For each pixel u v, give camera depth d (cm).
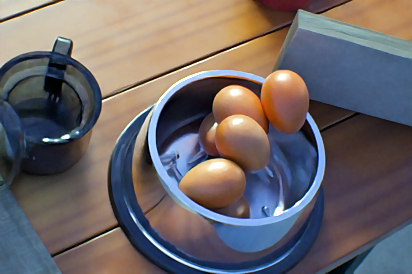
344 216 96.5
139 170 89.0
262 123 90.3
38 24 101.9
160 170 86.1
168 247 89.4
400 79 98.1
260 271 90.6
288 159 96.4
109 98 98.6
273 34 107.4
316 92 102.3
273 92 89.4
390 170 100.6
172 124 96.0
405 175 100.6
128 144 95.3
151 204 88.1
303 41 96.0
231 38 105.9
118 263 89.0
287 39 98.2
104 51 101.6
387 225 96.9
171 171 94.8
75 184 92.5
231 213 88.6
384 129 103.4
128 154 93.4
